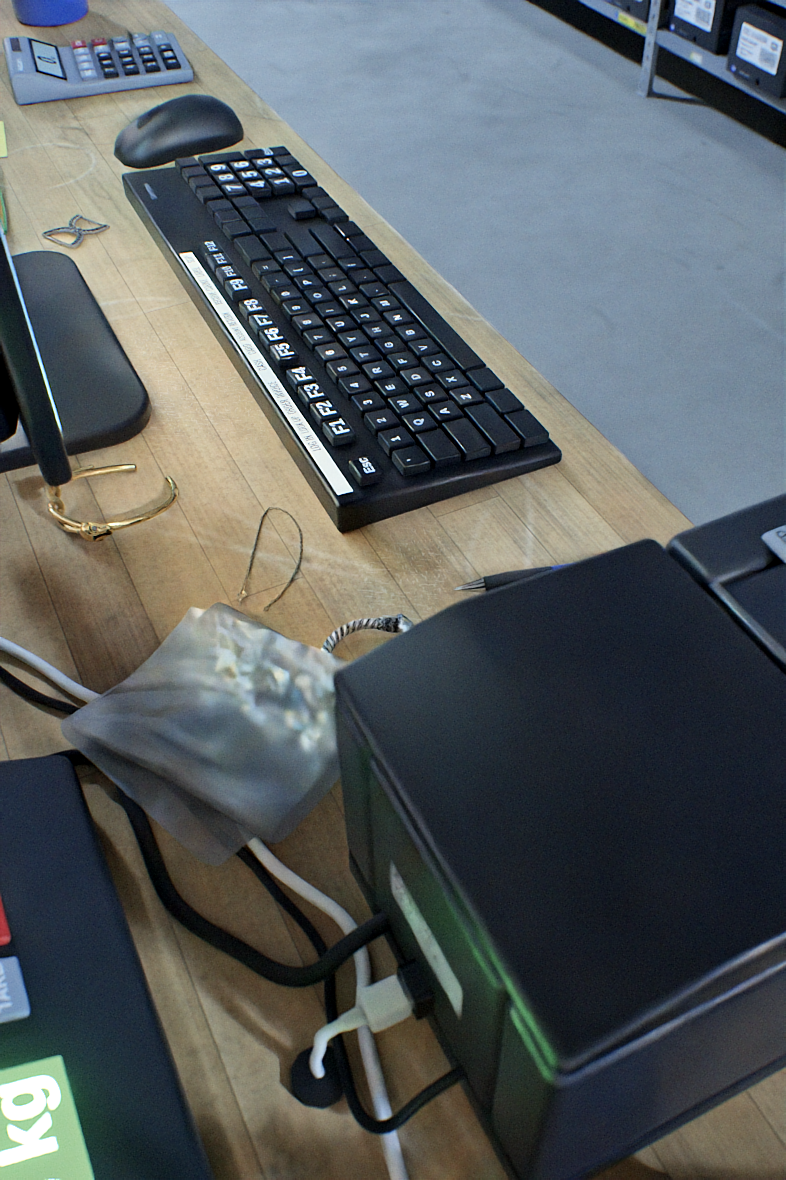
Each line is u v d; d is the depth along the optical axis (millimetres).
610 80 3441
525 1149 324
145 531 595
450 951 328
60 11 1134
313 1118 381
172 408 673
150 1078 359
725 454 2136
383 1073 392
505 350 710
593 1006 274
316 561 576
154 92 1018
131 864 452
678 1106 347
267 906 438
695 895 286
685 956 275
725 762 317
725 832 300
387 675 350
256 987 415
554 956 283
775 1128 376
